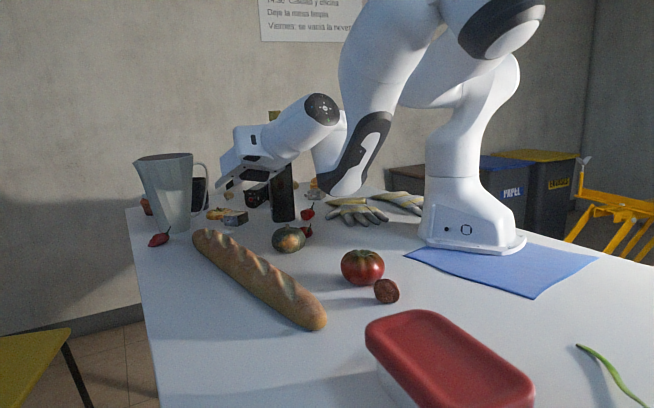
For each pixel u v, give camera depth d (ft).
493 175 7.784
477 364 1.271
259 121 7.101
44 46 5.566
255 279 2.201
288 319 2.005
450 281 2.310
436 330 1.465
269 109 7.136
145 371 5.570
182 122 6.547
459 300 2.095
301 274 2.514
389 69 1.867
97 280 6.466
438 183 2.825
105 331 6.639
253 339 1.852
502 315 1.934
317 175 2.664
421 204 3.736
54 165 5.897
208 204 4.237
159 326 2.007
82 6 5.662
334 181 2.562
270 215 3.860
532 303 2.026
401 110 8.367
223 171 2.884
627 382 1.457
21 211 5.833
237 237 3.278
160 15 6.104
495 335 1.780
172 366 1.691
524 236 2.856
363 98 2.047
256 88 6.961
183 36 6.299
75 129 5.921
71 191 6.058
